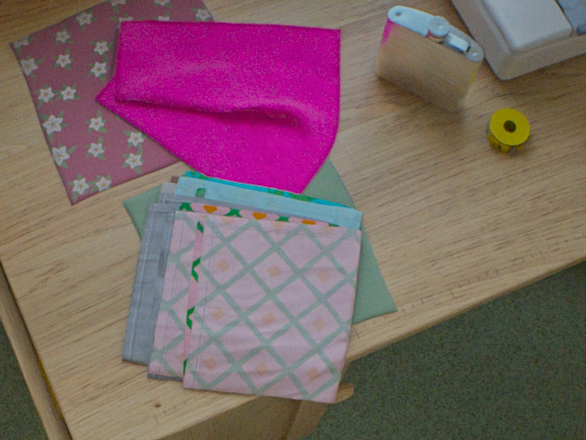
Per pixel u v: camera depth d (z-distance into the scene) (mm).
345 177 919
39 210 918
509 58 879
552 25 856
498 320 1665
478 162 921
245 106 911
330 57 937
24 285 906
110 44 945
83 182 921
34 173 924
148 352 887
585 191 915
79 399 888
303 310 880
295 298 882
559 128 926
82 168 923
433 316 896
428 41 832
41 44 946
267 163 919
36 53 944
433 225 911
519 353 1655
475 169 919
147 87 922
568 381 1646
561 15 858
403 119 928
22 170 925
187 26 944
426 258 905
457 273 903
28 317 901
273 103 911
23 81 940
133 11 950
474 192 916
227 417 1107
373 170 920
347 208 905
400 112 930
